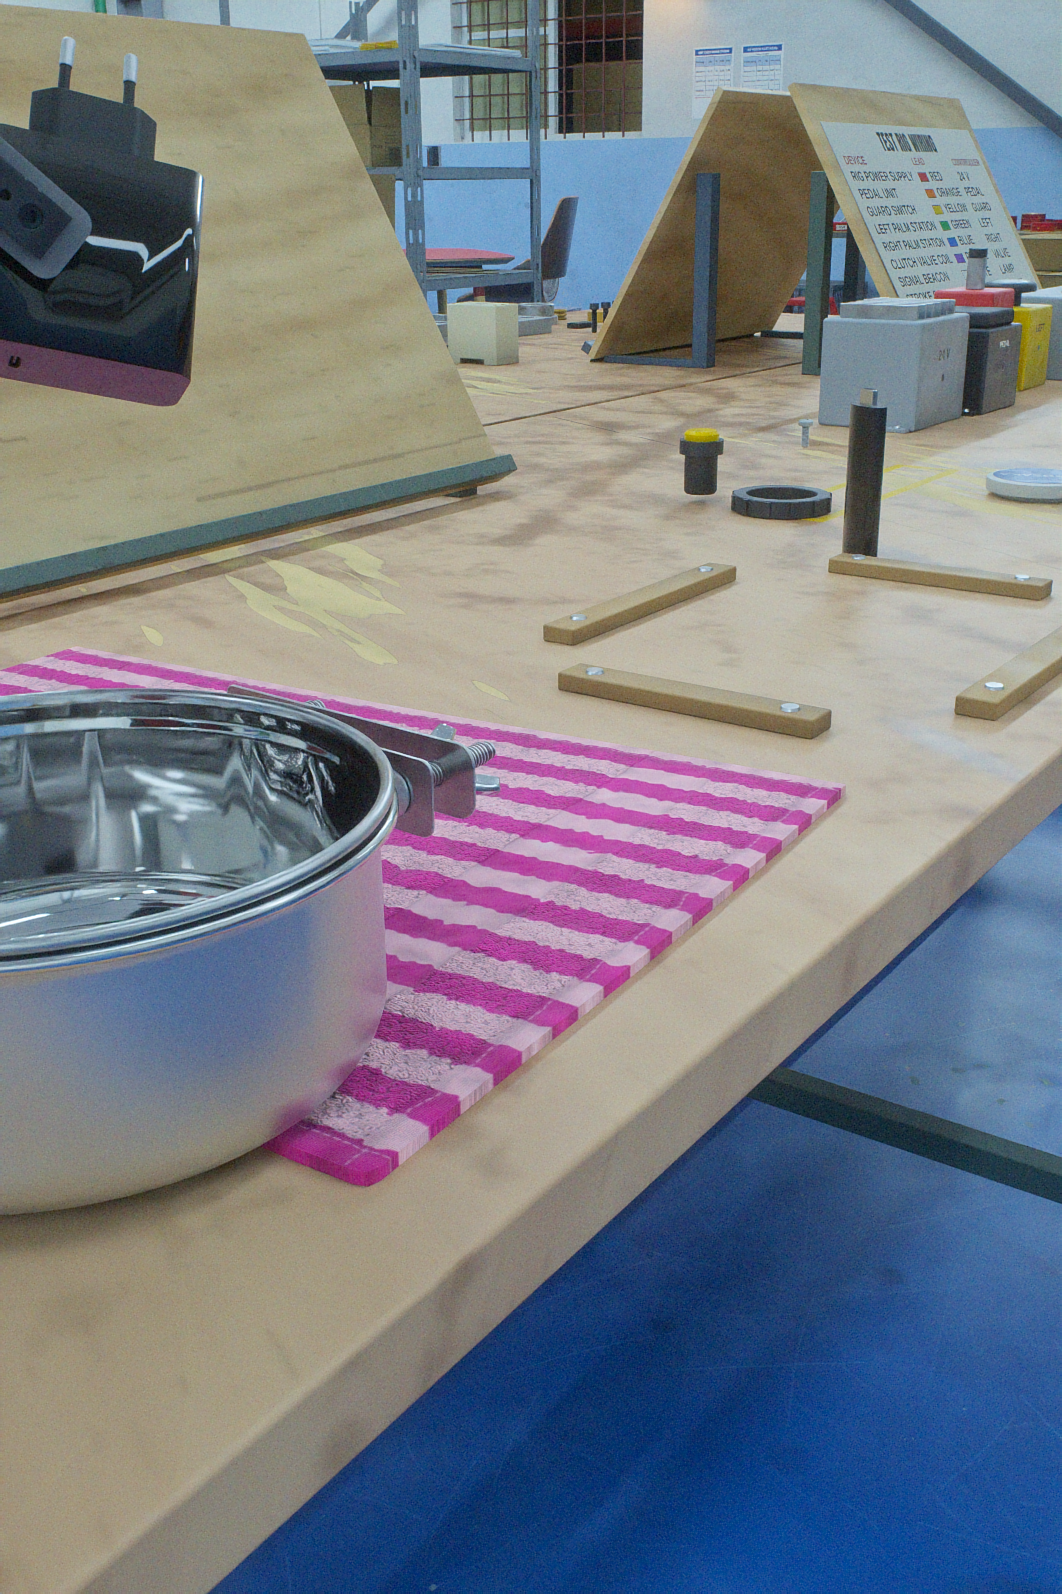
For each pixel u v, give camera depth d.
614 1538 1.254
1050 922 2.290
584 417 1.452
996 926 2.280
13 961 0.284
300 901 0.313
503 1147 0.348
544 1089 0.370
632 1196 0.369
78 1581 0.241
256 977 0.314
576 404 1.539
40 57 0.907
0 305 0.429
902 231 1.735
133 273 0.444
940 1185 1.691
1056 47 9.000
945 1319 1.492
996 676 0.649
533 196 4.375
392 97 4.097
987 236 1.920
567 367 1.857
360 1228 0.321
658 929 0.441
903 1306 1.510
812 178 1.691
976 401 1.434
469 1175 0.338
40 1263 0.312
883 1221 1.634
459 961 0.424
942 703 0.642
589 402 1.553
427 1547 1.247
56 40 0.920
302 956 0.324
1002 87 9.130
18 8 0.906
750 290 2.094
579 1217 0.349
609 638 0.740
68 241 0.428
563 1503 1.287
